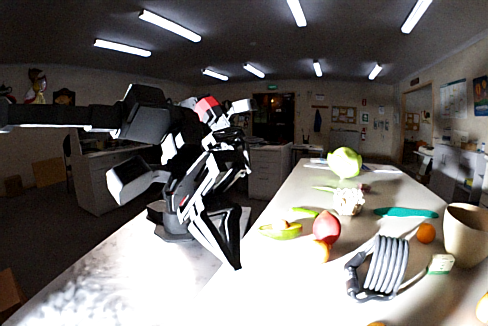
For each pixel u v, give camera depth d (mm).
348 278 303
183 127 272
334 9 2030
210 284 330
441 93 2680
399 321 199
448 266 254
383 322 209
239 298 299
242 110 434
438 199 659
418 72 3578
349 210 590
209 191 215
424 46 2287
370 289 270
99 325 252
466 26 1153
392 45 2698
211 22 2608
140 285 404
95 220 1866
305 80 6649
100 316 276
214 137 422
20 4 634
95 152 2085
